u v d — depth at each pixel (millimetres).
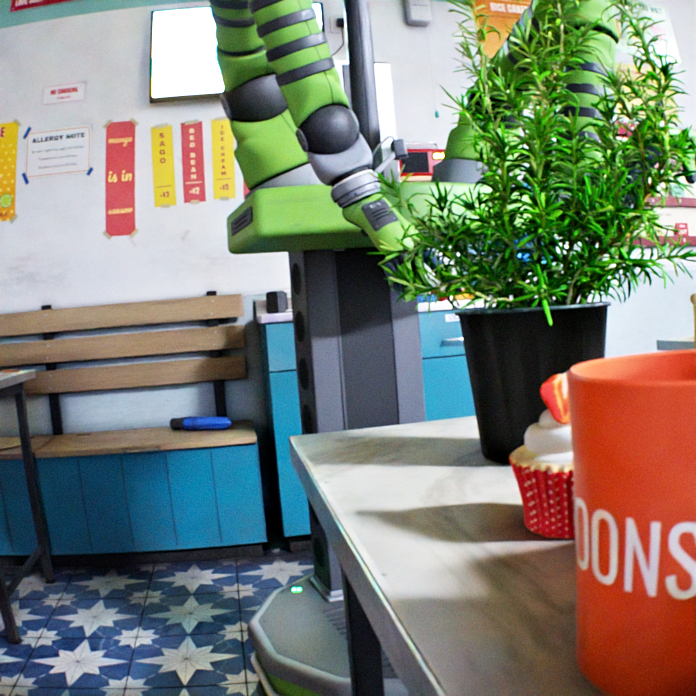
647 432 150
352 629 606
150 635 1695
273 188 1043
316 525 1389
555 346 442
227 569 2225
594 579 170
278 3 756
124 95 2574
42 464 2177
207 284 2660
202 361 2607
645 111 422
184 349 2593
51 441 2368
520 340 447
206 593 2012
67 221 2546
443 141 2830
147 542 2252
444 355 2399
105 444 2275
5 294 2502
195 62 2545
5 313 2498
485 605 246
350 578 340
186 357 2647
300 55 782
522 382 451
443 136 2829
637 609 155
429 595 261
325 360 1333
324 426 1333
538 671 189
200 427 2477
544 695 173
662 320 3054
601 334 459
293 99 815
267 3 755
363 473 483
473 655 206
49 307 2506
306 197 1039
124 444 2263
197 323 2653
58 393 2535
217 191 2657
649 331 3039
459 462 492
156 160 2607
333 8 2728
